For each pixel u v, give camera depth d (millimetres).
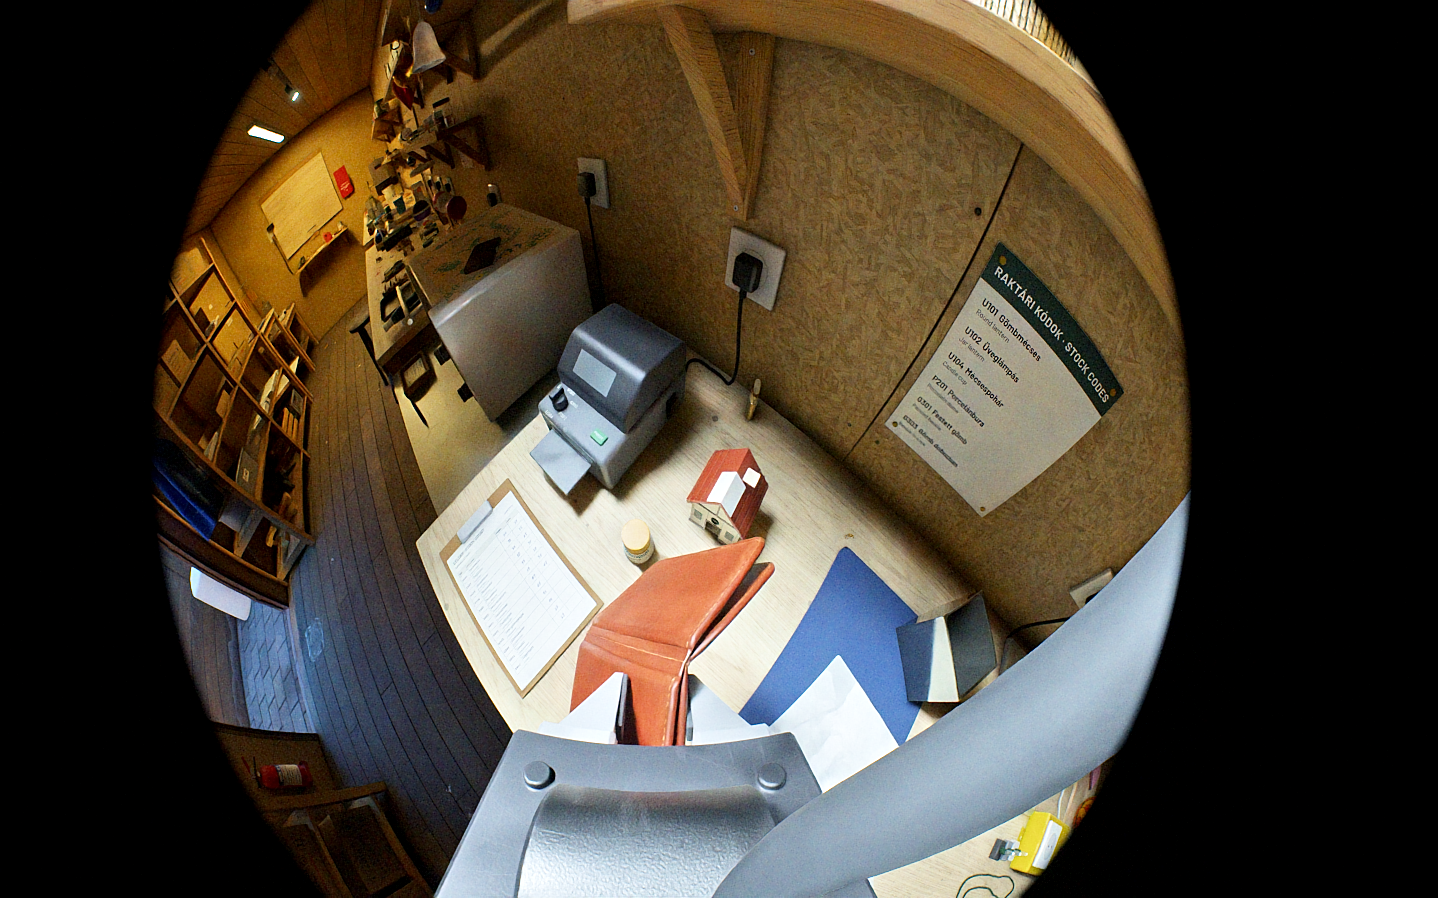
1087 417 121
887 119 163
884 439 378
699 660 333
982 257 168
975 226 159
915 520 399
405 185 2062
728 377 552
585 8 117
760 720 292
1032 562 232
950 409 274
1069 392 135
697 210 387
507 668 312
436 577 363
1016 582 266
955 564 364
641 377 371
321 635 870
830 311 341
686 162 345
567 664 326
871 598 357
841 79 165
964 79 64
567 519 420
